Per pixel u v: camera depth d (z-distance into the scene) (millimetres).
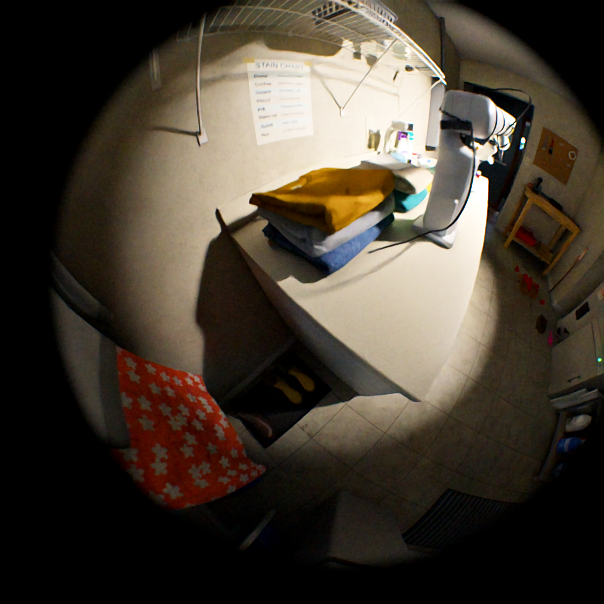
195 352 505
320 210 235
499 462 361
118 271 190
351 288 298
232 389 803
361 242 324
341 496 399
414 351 220
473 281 294
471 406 719
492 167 2104
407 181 404
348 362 331
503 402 660
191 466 122
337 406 839
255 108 286
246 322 689
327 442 689
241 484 177
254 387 884
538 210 1286
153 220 243
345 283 305
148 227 238
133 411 99
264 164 420
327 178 393
